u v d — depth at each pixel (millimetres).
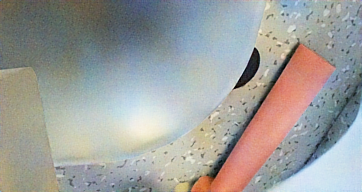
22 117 97
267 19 307
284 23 313
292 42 323
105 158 131
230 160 326
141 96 137
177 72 136
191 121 136
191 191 335
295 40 323
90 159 130
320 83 307
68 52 143
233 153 327
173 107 136
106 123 133
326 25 326
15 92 95
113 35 149
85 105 133
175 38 137
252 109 342
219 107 331
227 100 330
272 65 328
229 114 337
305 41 327
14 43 140
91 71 139
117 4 157
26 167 97
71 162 128
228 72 133
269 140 316
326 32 329
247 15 125
